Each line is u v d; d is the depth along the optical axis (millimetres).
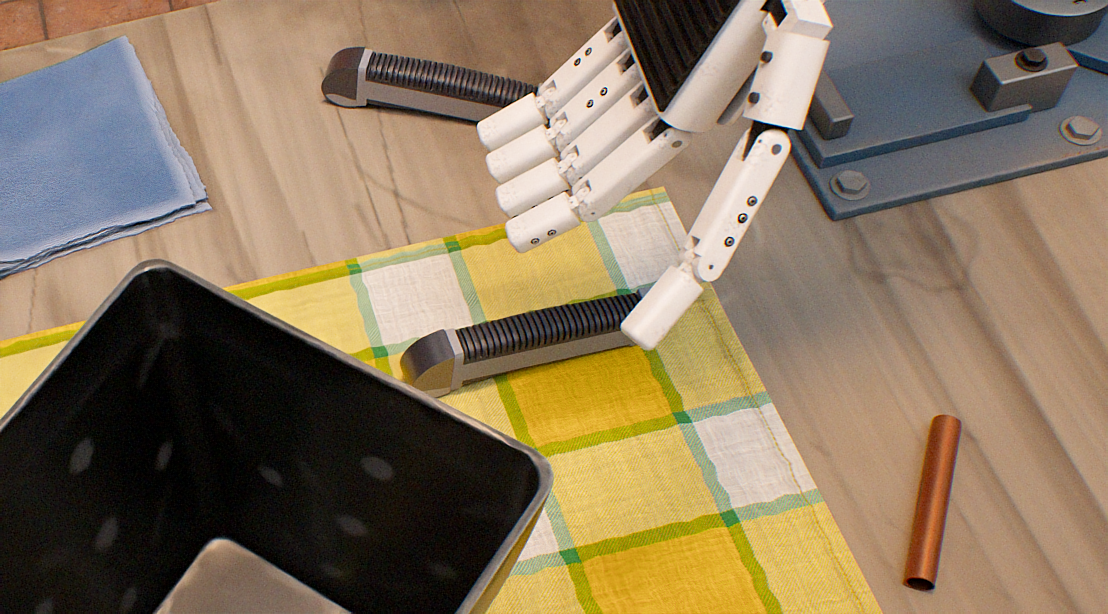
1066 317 672
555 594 619
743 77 494
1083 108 733
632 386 675
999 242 701
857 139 726
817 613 601
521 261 725
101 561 590
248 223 763
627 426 663
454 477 515
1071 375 654
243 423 586
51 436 536
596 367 684
